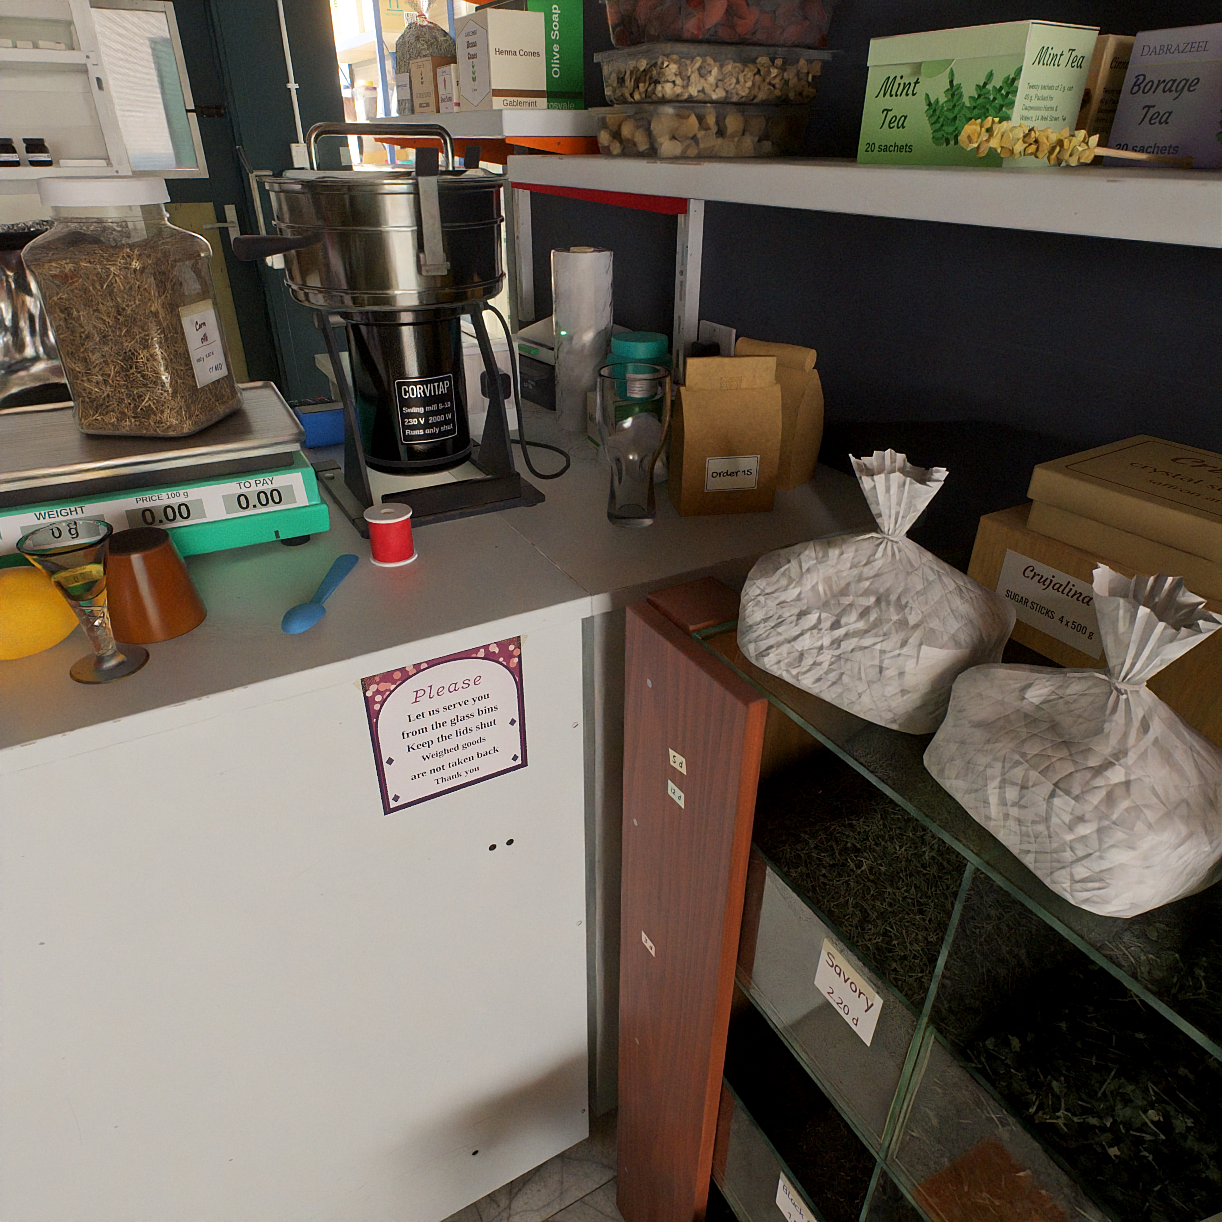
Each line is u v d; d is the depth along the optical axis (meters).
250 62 3.120
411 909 0.868
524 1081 1.110
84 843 0.660
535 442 1.161
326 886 0.799
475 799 0.844
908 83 0.624
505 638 0.756
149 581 0.690
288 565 0.839
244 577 0.816
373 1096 0.970
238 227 3.391
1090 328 0.765
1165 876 0.389
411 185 0.765
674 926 0.780
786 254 1.080
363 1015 0.902
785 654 0.574
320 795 0.750
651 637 0.680
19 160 1.950
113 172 2.011
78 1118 0.776
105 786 0.648
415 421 0.922
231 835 0.723
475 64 1.119
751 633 0.597
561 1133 1.215
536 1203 1.202
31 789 0.621
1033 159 0.596
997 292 0.836
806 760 0.821
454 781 0.818
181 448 0.799
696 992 0.773
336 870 0.796
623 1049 0.999
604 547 0.878
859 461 0.556
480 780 0.834
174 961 0.751
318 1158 0.971
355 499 0.951
